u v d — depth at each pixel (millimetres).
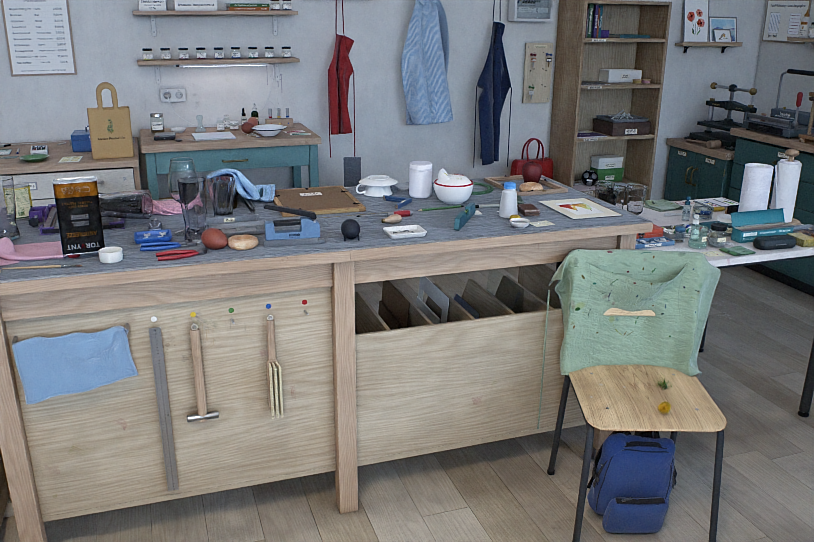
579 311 2375
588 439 2139
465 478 2625
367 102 4520
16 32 3798
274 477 2355
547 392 2600
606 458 2291
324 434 2364
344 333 2229
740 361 3517
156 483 2230
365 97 4506
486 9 4574
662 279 2375
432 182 2927
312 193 2677
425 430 2484
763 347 3665
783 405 3123
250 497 2509
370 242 2175
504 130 4870
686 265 2352
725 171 4805
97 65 3979
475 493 2544
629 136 4819
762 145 4488
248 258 2031
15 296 1913
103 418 2113
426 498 2516
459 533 2348
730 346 3674
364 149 4607
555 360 2567
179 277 1983
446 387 2457
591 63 4891
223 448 2265
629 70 4863
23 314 1933
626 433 2283
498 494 2539
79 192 1948
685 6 4998
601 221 2415
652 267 2366
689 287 2353
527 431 2626
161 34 4033
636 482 2293
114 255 1968
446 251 2216
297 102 4385
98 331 2031
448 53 4455
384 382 2374
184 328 2107
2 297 1903
